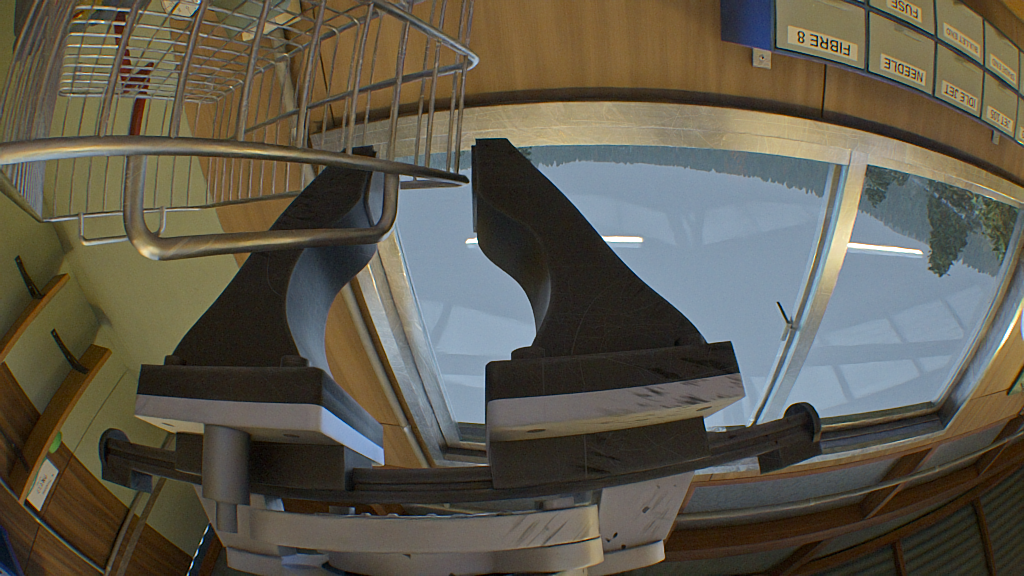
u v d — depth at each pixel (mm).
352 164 74
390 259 629
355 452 72
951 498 1230
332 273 96
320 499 65
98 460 824
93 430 832
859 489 864
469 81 431
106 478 55
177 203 577
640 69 398
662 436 72
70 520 587
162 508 1101
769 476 845
